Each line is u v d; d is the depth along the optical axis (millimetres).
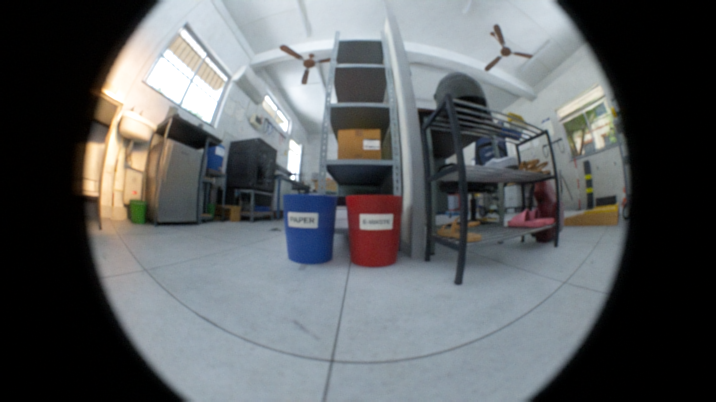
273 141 3579
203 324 142
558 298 117
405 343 190
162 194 677
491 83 2573
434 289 381
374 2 1351
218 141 1331
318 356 161
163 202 685
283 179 2777
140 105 439
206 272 344
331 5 1400
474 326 187
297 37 1972
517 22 782
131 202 409
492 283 329
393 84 985
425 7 1299
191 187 1012
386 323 256
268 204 2632
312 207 627
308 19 1623
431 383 93
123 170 385
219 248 617
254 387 69
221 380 54
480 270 443
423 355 153
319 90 3632
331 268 590
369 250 613
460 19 1320
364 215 624
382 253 611
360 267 611
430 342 181
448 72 2638
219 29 1042
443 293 349
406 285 431
